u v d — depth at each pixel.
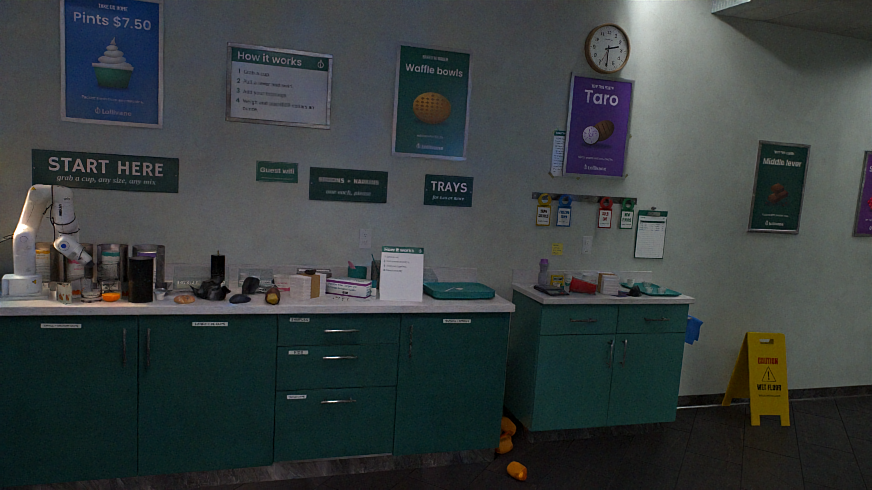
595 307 3.523
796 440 3.897
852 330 4.731
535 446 3.560
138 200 3.118
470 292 3.201
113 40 2.978
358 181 3.424
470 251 3.697
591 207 3.901
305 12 3.229
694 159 4.081
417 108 3.469
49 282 2.780
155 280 2.969
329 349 2.928
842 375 4.766
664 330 3.690
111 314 2.600
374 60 3.370
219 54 3.135
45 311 2.524
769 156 4.248
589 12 3.709
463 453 3.277
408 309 2.992
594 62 3.714
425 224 3.589
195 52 3.101
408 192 3.532
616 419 3.677
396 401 3.068
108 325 2.625
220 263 3.173
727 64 4.053
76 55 2.941
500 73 3.596
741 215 4.261
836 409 4.512
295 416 2.925
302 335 2.880
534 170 3.747
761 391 4.133
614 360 3.613
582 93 3.760
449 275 3.656
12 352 2.532
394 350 3.027
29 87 2.911
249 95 3.195
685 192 4.096
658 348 3.695
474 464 3.291
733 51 4.053
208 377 2.779
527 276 3.813
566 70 3.717
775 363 4.175
